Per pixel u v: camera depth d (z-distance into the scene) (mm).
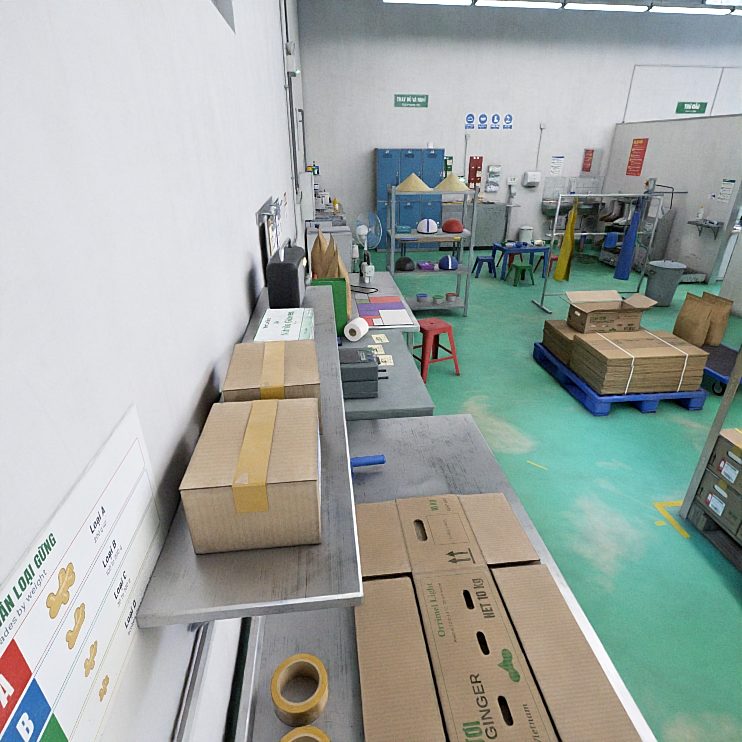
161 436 579
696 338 4091
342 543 559
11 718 290
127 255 504
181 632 616
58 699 339
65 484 367
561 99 8360
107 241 459
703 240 6802
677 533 2393
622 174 8544
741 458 2129
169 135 668
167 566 528
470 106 8236
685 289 6512
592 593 2070
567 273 5654
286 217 2819
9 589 294
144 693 493
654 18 7976
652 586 2103
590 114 8527
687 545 2321
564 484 2738
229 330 1016
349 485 655
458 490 1430
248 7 1584
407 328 2748
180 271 688
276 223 1821
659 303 5775
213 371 857
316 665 900
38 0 362
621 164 8559
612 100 8467
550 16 7785
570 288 6544
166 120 658
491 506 1348
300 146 5829
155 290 582
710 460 2305
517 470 2856
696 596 2057
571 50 8040
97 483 410
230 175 1114
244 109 1384
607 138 8746
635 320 3871
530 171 8844
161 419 581
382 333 2632
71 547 365
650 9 6334
